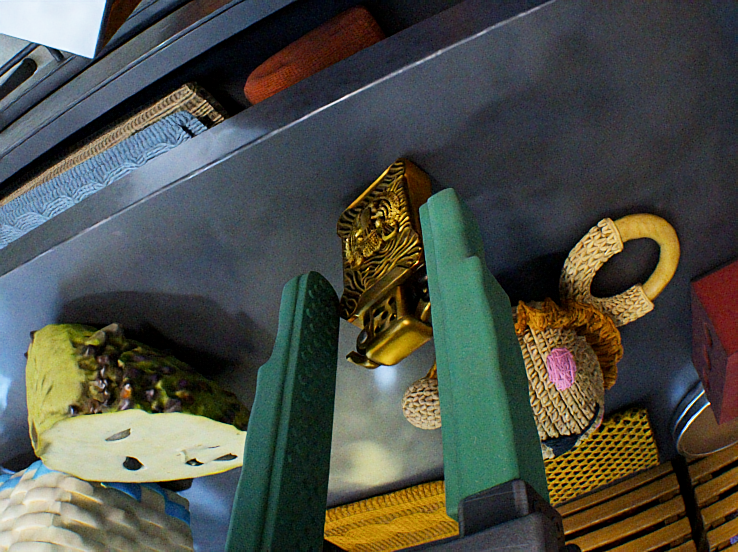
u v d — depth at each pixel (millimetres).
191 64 467
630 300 235
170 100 439
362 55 213
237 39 453
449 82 189
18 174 538
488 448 93
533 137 199
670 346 269
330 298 187
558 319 209
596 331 220
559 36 175
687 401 296
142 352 244
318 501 129
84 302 258
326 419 150
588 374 206
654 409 307
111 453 241
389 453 327
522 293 245
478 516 82
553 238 226
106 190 255
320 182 214
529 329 217
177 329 265
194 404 231
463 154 205
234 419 242
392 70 189
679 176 204
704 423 292
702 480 327
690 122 189
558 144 200
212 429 239
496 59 182
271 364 159
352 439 317
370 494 362
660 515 326
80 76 495
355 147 205
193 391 239
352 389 288
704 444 311
